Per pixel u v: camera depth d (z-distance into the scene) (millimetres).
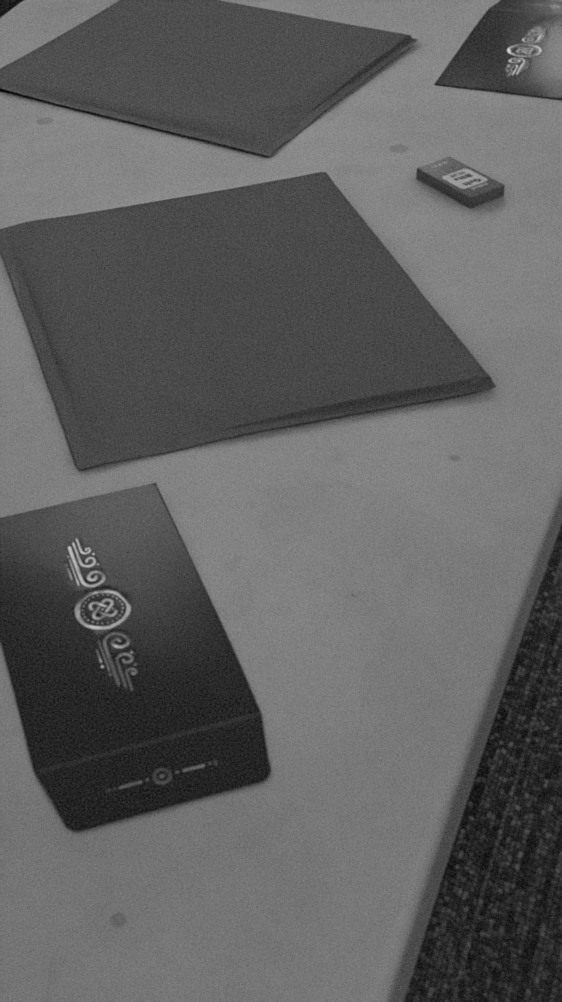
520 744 1450
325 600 764
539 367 912
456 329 949
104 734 704
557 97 1205
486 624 746
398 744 692
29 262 1034
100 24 1374
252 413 881
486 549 787
